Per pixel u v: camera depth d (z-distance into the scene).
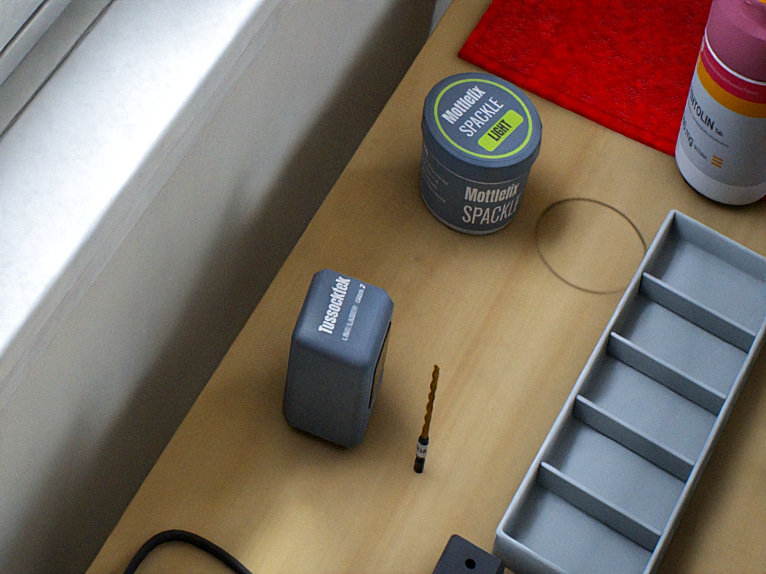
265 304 1.593
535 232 1.662
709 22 1.642
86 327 1.445
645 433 1.533
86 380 1.478
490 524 1.476
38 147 1.313
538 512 1.480
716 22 1.627
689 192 1.703
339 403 1.481
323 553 1.450
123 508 1.643
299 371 1.479
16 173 1.297
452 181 1.628
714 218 1.686
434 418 1.533
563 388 1.560
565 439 1.524
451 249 1.643
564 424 1.524
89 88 1.351
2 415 1.358
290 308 1.592
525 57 1.788
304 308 1.488
